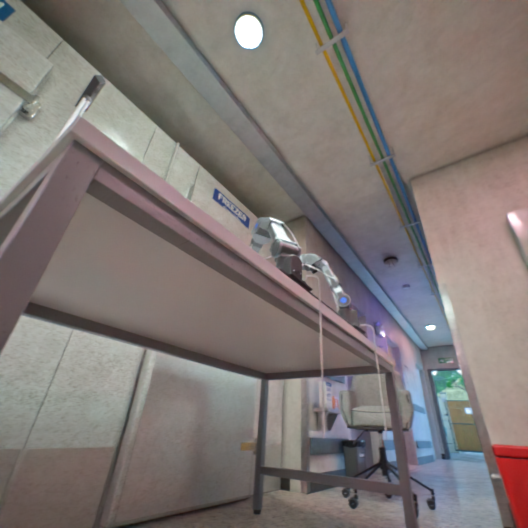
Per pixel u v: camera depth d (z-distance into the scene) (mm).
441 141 2537
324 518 1570
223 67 2103
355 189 3090
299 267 890
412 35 1882
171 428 1544
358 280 4731
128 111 1933
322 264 1415
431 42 1910
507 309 1991
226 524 1384
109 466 1324
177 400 1617
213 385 1859
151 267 713
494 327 1987
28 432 1128
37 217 336
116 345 1486
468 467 5227
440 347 8037
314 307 886
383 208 3323
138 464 1362
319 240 3692
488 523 1661
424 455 5547
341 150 2673
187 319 1045
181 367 1693
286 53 2005
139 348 1585
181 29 1899
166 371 1606
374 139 2440
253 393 2157
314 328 935
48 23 1926
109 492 1280
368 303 4894
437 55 1973
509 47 1915
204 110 2398
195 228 552
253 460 2082
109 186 423
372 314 4934
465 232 2381
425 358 8127
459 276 2259
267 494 2073
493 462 1704
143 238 604
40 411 1173
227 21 1865
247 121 2386
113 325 1159
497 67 2020
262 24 1858
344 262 4340
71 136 395
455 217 2485
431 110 2302
